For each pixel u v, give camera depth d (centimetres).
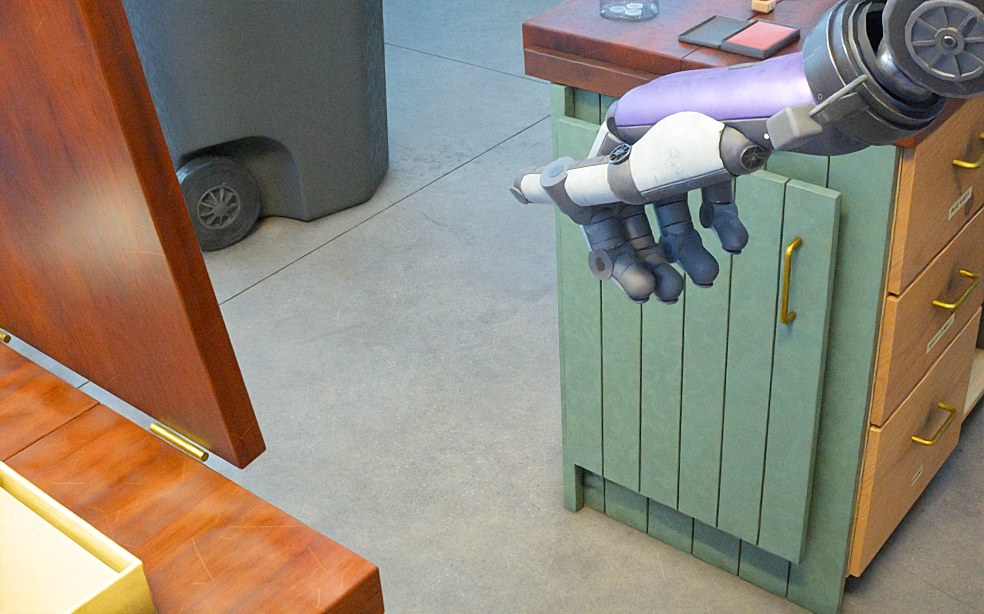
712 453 199.3
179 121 306.6
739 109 76.9
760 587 213.6
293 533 96.0
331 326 291.5
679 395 198.4
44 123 89.7
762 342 182.6
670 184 81.3
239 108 306.9
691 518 216.8
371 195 344.4
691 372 194.5
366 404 264.9
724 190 94.3
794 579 207.1
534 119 385.9
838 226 167.2
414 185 351.5
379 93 339.9
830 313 178.7
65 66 82.8
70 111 85.9
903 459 200.5
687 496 207.5
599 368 207.5
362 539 229.3
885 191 164.1
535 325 287.5
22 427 109.3
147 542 95.8
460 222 331.5
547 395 264.4
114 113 81.9
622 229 93.8
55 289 106.3
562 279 207.2
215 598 90.4
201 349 94.0
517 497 237.2
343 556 93.6
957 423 223.0
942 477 234.9
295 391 270.2
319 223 335.2
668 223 94.6
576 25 189.3
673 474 207.3
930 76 67.7
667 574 217.7
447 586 218.0
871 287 172.2
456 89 409.7
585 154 188.6
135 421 263.6
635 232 93.6
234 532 96.4
